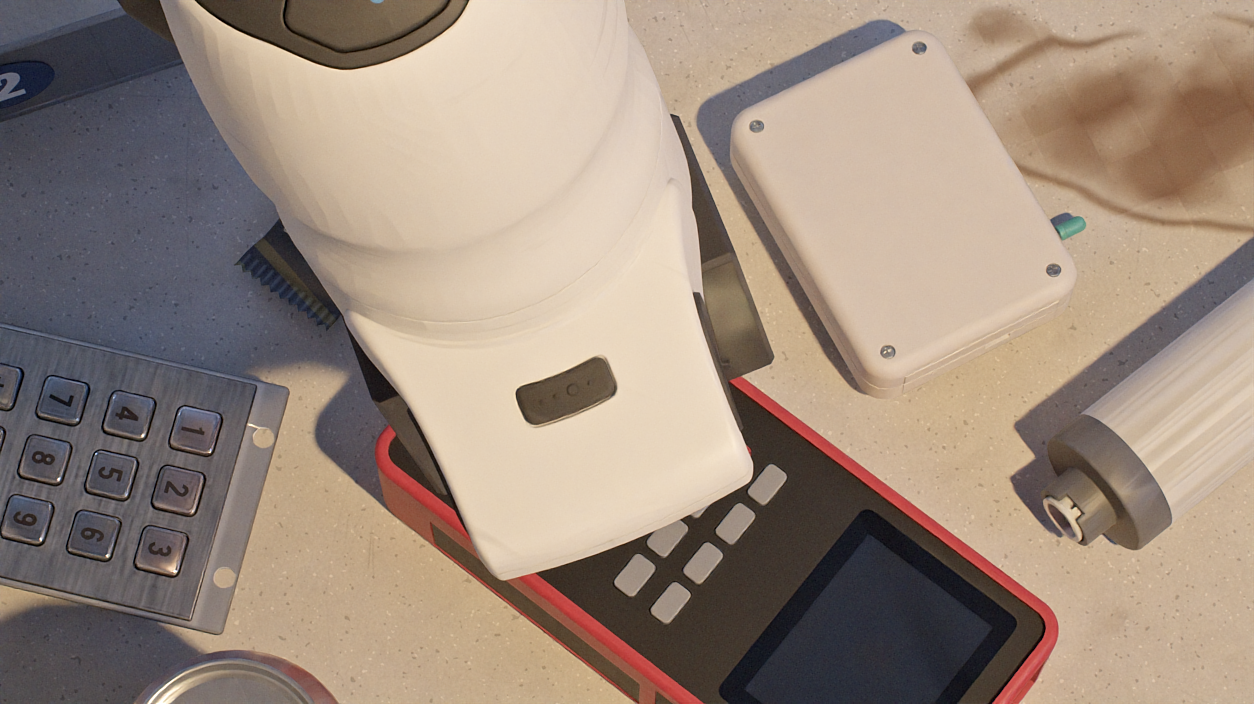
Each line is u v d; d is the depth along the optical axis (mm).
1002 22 1126
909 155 1080
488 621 1066
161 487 1056
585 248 763
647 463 778
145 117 1119
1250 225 1104
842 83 1088
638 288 782
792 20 1127
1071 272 1066
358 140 686
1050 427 1083
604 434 779
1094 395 1087
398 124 682
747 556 1026
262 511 1077
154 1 743
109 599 1047
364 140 686
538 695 1058
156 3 743
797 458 1035
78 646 1064
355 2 664
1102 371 1089
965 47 1124
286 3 667
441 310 766
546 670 1061
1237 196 1107
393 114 679
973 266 1067
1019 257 1067
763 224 1105
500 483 781
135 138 1116
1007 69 1120
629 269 783
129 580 1049
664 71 1122
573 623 1022
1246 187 1108
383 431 1038
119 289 1100
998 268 1066
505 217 727
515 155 708
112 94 1121
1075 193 1108
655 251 783
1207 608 1065
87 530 1052
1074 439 1044
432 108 680
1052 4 1128
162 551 1050
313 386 1090
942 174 1077
